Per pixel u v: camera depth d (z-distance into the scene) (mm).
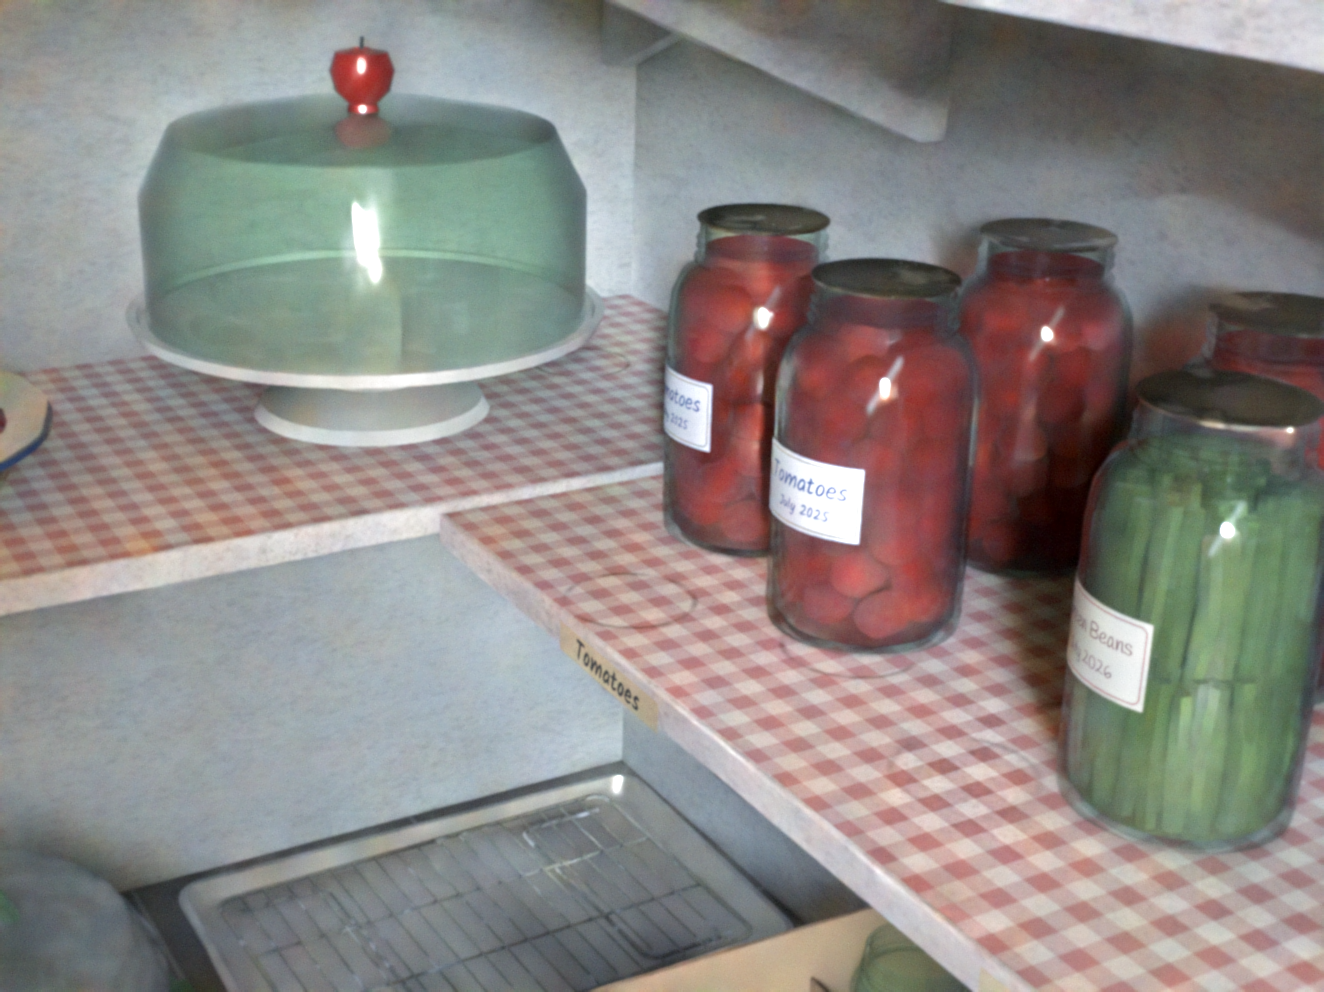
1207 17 507
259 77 1278
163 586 1365
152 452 1118
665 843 1511
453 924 1399
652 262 1449
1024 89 1055
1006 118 1072
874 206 1193
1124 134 994
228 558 1000
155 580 983
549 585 953
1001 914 690
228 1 1250
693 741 828
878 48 1042
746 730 816
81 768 1379
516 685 1555
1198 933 681
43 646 1333
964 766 791
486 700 1544
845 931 1191
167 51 1241
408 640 1487
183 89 1254
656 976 1126
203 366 1066
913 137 1075
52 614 1328
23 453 996
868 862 722
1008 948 670
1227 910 696
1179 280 977
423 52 1332
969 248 1119
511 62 1369
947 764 792
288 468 1099
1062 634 915
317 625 1440
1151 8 524
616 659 881
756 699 843
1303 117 891
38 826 1377
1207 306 963
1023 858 725
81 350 1277
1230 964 664
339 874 1457
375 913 1409
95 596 969
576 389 1250
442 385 1202
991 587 965
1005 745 809
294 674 1444
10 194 1220
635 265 1473
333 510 1040
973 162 1103
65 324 1266
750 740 807
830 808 757
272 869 1438
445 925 1397
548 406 1216
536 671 1560
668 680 858
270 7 1266
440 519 1040
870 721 826
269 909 1411
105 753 1385
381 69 1116
